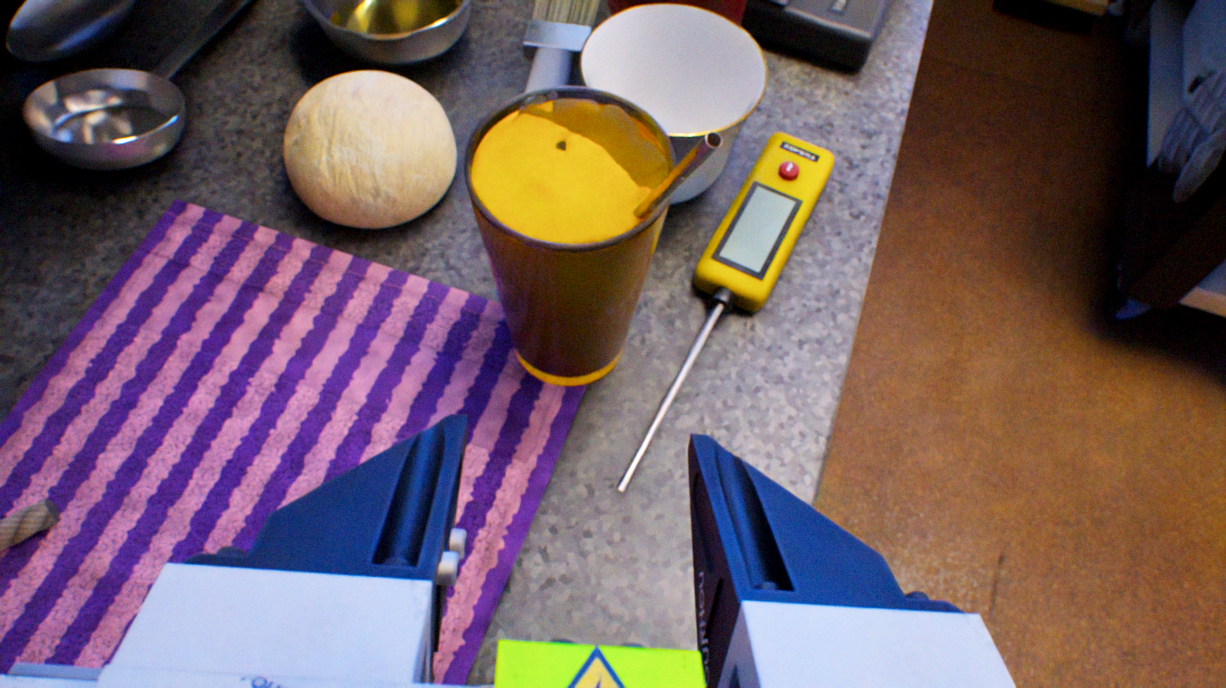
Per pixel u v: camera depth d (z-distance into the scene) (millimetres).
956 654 141
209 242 437
